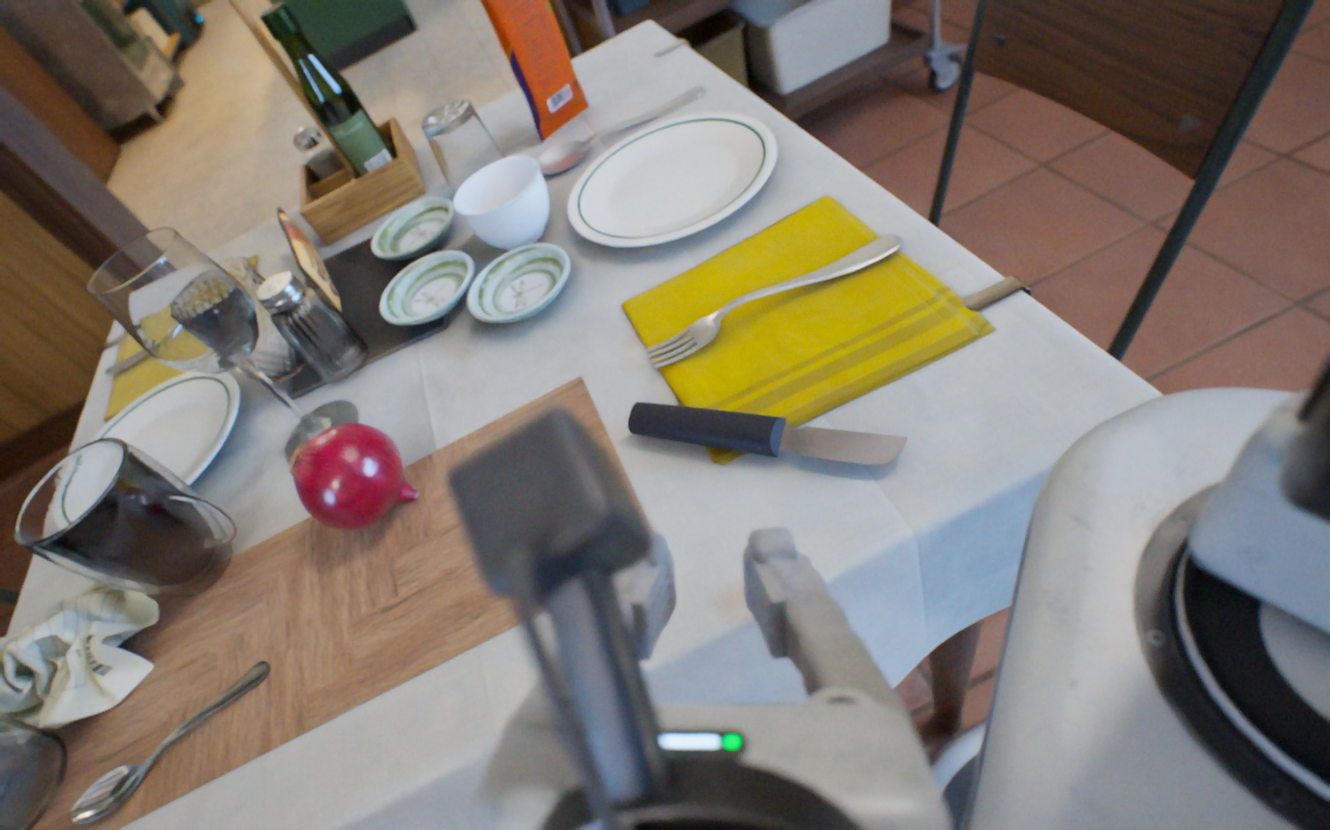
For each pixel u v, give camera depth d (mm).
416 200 810
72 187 1878
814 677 182
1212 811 173
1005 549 414
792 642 205
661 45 850
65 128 3936
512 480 106
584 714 112
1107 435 242
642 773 110
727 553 396
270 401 650
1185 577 206
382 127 864
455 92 3090
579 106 800
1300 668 184
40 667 469
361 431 467
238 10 688
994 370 412
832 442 403
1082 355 398
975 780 215
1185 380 1160
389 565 474
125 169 4157
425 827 407
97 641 459
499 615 420
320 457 450
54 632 470
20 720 489
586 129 777
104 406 757
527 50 713
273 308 563
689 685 396
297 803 389
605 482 103
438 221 732
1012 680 212
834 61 1815
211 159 3698
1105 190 1475
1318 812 165
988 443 384
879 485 391
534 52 719
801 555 240
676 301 540
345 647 444
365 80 3641
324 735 410
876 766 126
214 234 3014
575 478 103
